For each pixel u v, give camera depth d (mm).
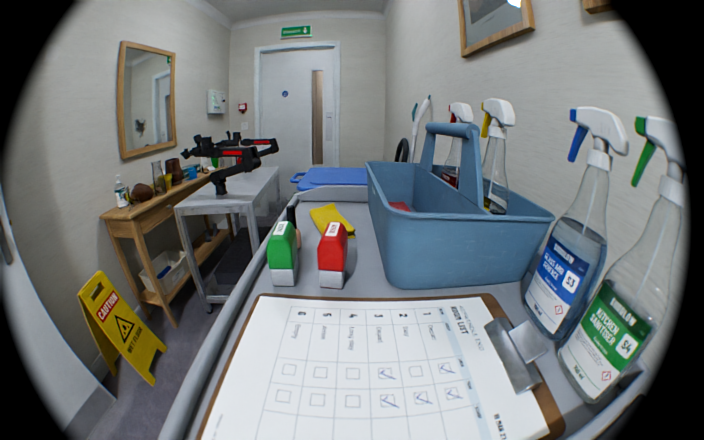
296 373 193
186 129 1716
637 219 156
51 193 520
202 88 1831
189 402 137
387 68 2185
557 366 161
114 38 648
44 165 450
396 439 132
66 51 349
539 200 413
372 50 2197
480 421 132
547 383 147
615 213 204
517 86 429
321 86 4163
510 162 516
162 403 725
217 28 1764
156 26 957
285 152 2761
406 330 244
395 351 218
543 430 100
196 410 142
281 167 2835
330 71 2372
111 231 937
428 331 241
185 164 1777
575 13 159
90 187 800
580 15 150
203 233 2056
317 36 2133
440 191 431
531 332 186
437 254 285
